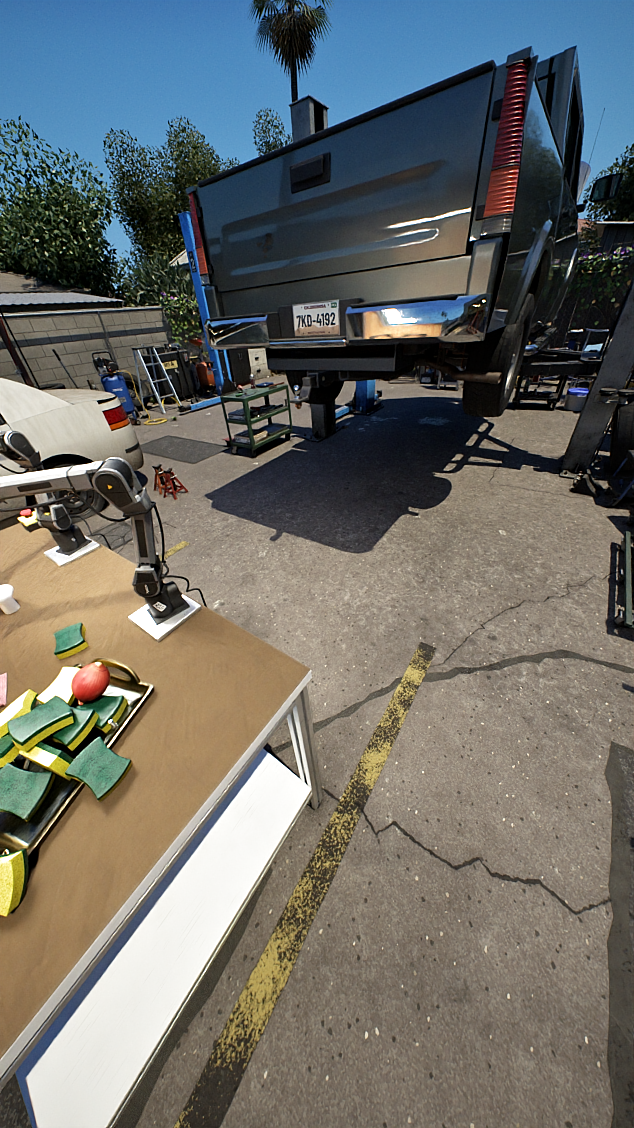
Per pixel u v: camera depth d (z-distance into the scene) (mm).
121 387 6313
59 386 5425
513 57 1060
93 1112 675
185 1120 783
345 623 1980
